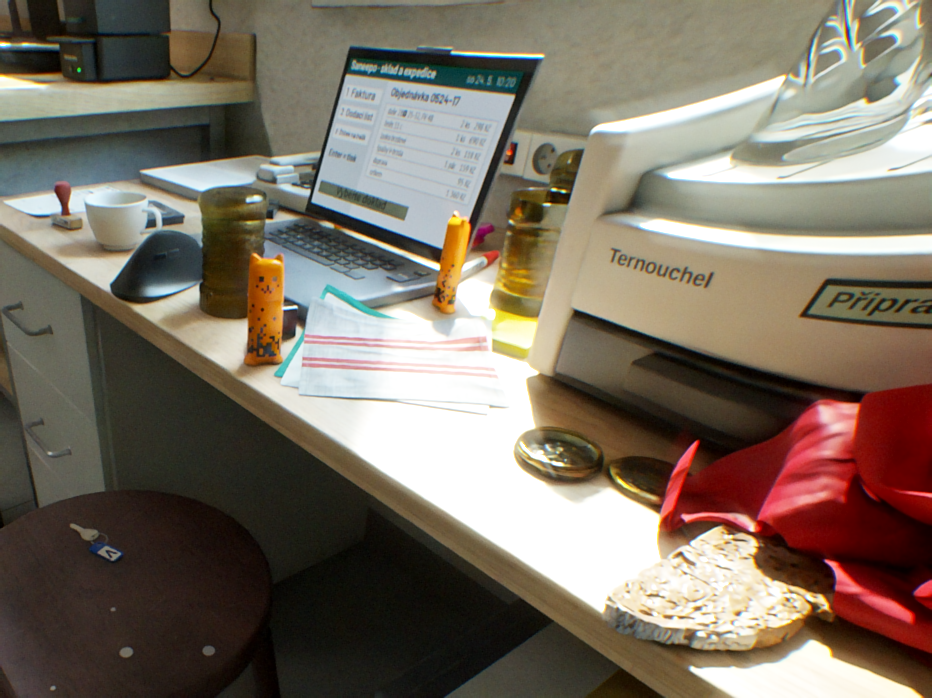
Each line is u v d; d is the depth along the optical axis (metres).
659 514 0.473
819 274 0.450
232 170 1.317
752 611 0.380
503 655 0.780
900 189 0.458
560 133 0.955
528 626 0.817
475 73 0.785
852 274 0.441
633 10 0.866
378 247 0.922
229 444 1.229
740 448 0.505
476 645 0.792
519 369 0.659
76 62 1.348
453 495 0.489
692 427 0.528
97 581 0.842
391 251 0.907
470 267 0.873
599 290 0.561
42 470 1.424
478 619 1.417
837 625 0.391
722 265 0.484
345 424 0.570
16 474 1.863
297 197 1.119
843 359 0.453
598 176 0.534
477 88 0.784
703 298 0.499
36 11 1.885
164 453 1.150
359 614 1.450
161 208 1.096
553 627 0.740
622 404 0.583
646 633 0.370
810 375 0.465
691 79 0.838
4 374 1.899
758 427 0.469
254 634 0.776
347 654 1.361
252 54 1.408
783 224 0.491
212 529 0.927
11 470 1.879
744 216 0.504
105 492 0.995
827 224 0.477
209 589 0.832
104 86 1.310
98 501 0.976
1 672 0.579
